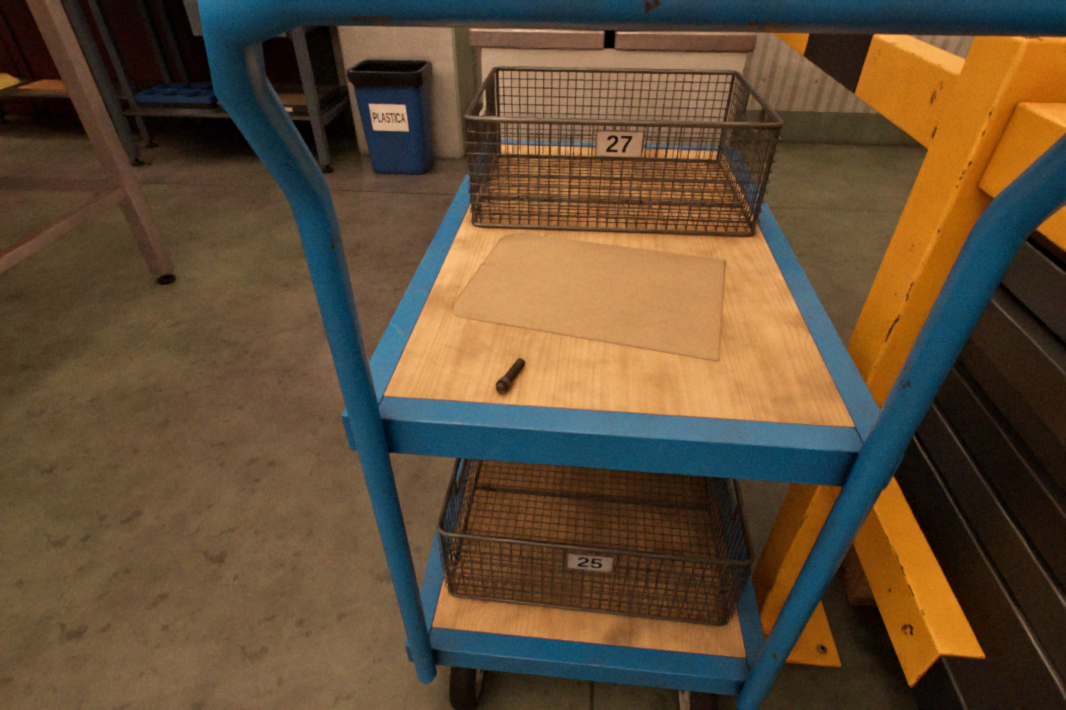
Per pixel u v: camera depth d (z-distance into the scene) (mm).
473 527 919
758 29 228
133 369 1547
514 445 515
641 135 720
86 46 2459
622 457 511
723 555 879
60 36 1457
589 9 224
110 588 1049
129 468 1274
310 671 935
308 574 1071
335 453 1309
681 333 609
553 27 236
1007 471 670
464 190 923
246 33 248
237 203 2417
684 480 994
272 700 901
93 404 1438
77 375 1527
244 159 2840
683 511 943
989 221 334
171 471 1267
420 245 2116
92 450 1316
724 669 748
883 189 2537
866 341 645
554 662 756
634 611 809
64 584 1055
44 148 2971
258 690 912
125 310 1774
